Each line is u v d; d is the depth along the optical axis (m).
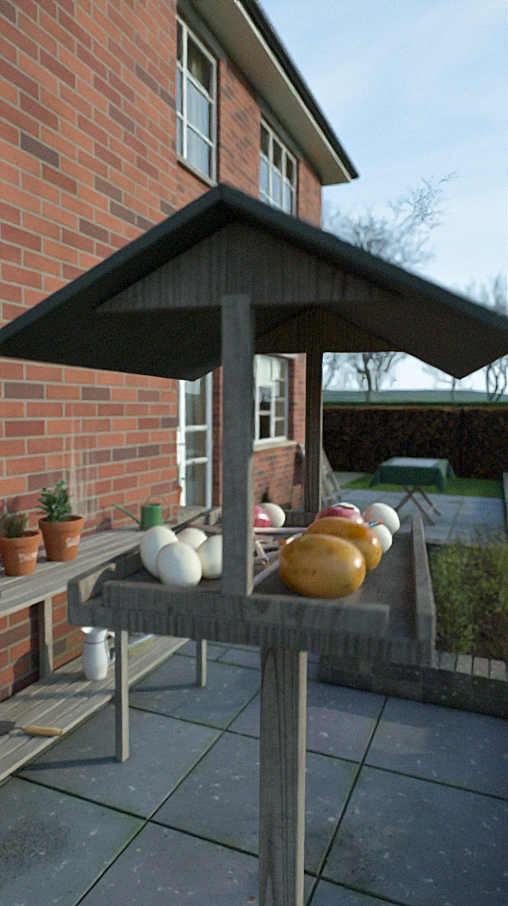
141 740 2.432
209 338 0.760
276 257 0.454
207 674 3.042
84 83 2.577
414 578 0.543
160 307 0.482
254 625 0.481
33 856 1.800
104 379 2.780
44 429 2.423
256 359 6.856
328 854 1.826
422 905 1.634
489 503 8.668
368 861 1.792
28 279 2.312
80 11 2.537
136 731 2.499
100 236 2.716
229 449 0.474
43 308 0.466
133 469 3.030
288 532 0.772
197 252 0.470
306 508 0.874
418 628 0.446
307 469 0.870
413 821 1.967
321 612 0.465
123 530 2.839
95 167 2.666
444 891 1.682
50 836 1.886
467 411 11.764
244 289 0.462
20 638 2.339
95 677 2.368
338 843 1.865
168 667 3.121
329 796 2.090
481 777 2.204
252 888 1.687
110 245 2.788
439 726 2.557
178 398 5.241
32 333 0.490
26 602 1.774
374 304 0.548
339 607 0.461
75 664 2.516
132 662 2.540
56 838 1.877
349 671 2.912
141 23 2.959
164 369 0.802
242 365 0.466
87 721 2.576
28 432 2.340
